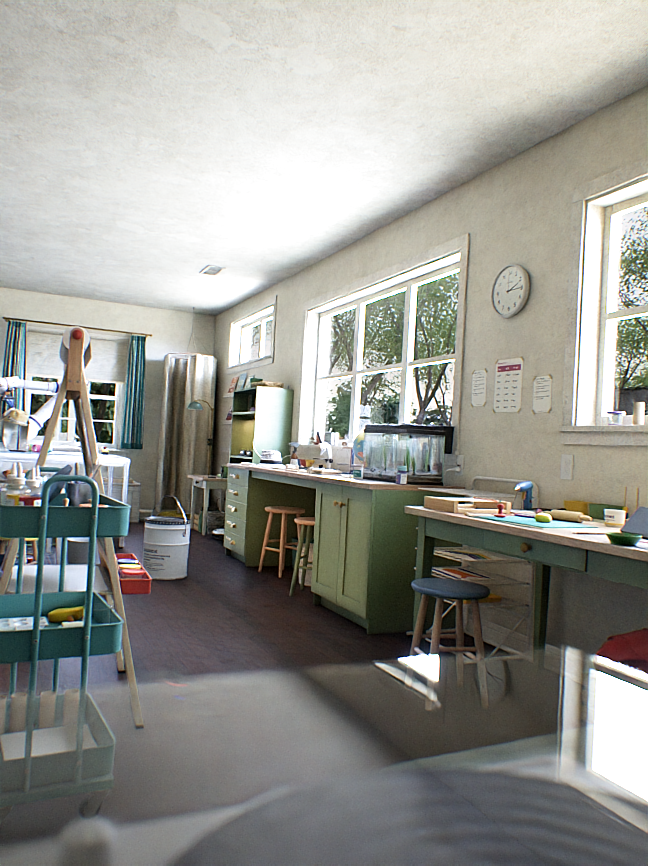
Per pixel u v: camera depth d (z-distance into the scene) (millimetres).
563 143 3423
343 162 3966
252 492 5593
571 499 3234
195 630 3596
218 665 3050
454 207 4240
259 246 5730
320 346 6222
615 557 2055
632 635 1972
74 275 7144
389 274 4885
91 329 8347
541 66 2891
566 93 3091
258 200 4658
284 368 6657
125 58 3010
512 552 2455
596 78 2957
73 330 2248
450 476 4110
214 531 7050
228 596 4444
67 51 2981
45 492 1697
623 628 2926
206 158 4019
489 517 2677
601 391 3252
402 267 4728
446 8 2552
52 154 4087
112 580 2305
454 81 3044
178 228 5369
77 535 1748
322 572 4241
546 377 3430
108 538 2300
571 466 3240
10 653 1677
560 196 3420
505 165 3821
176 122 3586
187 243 5761
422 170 4015
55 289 7887
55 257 6461
